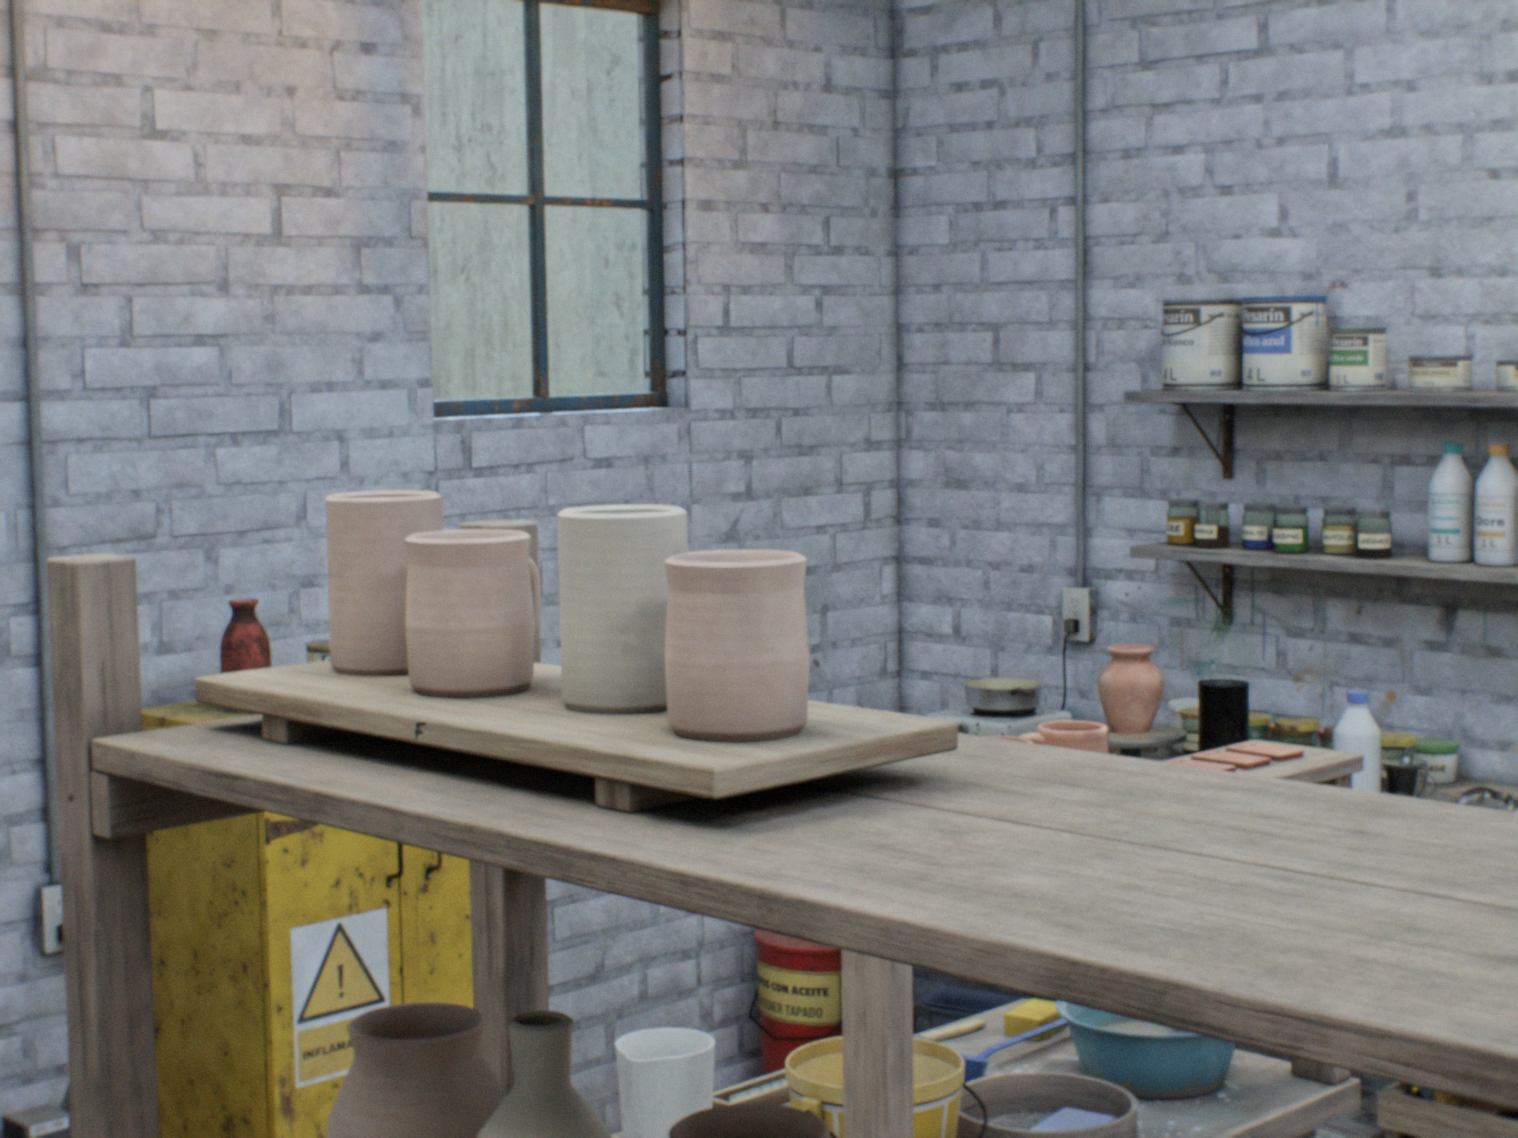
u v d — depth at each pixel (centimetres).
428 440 475.3
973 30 547.7
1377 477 481.7
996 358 550.8
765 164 537.4
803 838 125.1
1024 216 541.1
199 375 437.8
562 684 146.9
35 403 412.6
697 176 522.6
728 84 527.6
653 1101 272.1
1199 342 488.9
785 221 542.5
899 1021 241.6
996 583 555.7
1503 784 464.6
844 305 557.9
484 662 151.2
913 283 566.7
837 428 558.8
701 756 129.6
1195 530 497.2
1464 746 472.8
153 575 433.5
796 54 541.9
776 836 125.7
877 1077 242.0
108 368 424.6
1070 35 528.4
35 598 417.3
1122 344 524.4
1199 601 515.8
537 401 503.5
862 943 109.8
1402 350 475.4
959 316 557.3
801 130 544.9
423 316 472.6
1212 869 116.6
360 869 415.6
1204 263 507.7
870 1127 243.3
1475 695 470.3
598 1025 516.7
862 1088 243.7
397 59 464.7
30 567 416.3
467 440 482.7
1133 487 525.9
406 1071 162.5
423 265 471.9
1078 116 525.2
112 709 161.7
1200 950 101.5
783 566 133.5
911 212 565.9
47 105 413.5
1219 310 488.2
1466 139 462.3
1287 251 492.7
